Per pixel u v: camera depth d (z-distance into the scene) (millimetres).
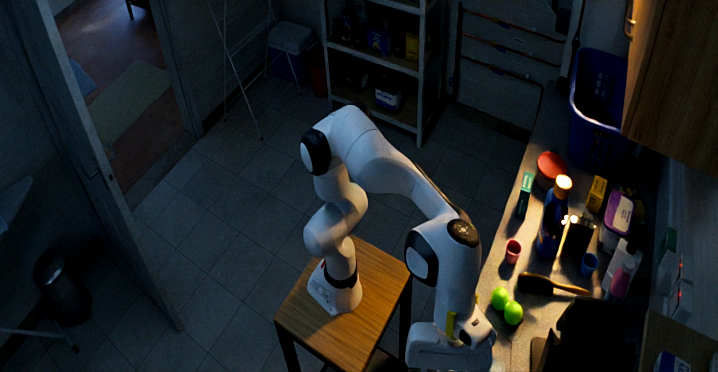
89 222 2793
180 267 2802
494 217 2917
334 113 1192
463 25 3147
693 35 883
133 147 3580
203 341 2474
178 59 3166
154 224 3040
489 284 1523
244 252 2856
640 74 1009
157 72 4274
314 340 1591
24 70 2127
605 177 1786
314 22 3934
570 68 2237
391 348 2405
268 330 2507
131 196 3224
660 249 1347
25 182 2068
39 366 2359
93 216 2799
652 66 980
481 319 899
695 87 935
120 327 2535
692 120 976
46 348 2437
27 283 2433
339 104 3741
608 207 1538
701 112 952
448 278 871
